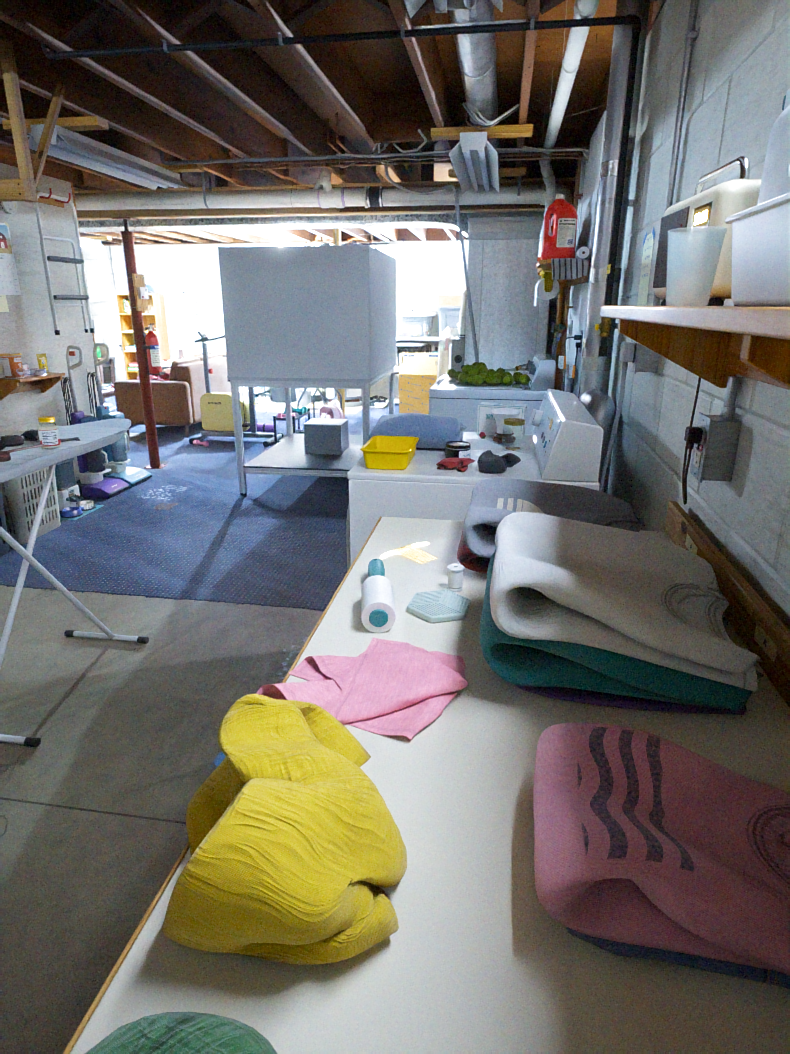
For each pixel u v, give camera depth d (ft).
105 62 8.052
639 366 5.585
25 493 12.422
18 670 8.249
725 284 2.776
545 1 6.351
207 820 1.829
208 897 1.432
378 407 28.862
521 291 16.547
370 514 6.106
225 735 1.824
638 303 6.499
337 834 1.568
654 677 2.436
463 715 2.531
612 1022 1.449
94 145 10.790
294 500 15.392
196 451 20.486
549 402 6.828
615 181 6.921
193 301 31.376
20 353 13.322
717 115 4.305
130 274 16.745
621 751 1.912
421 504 5.991
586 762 1.886
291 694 2.585
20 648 8.776
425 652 2.823
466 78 8.700
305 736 1.902
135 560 11.764
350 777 1.725
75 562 11.666
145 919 1.691
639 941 1.540
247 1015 1.461
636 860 1.525
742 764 2.265
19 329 13.897
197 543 12.609
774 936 1.468
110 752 6.746
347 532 6.560
